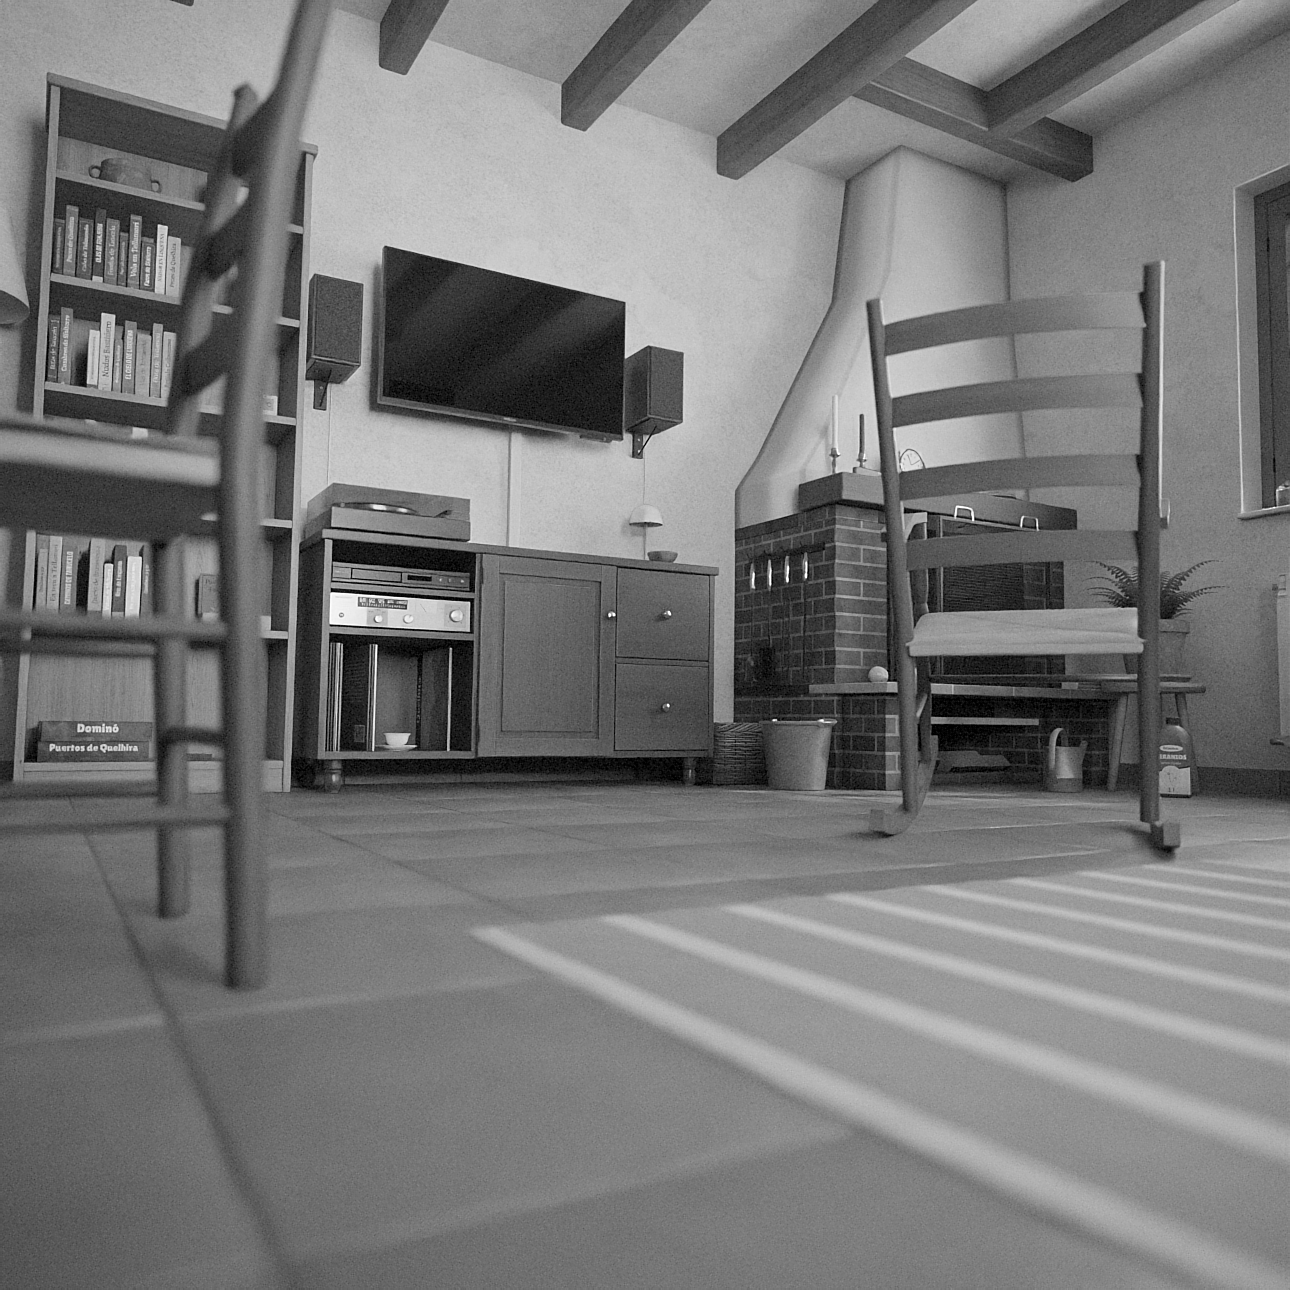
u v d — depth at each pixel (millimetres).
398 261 3512
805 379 4444
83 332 3178
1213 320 3870
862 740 3660
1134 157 4186
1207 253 3902
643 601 3587
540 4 3600
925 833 2184
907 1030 760
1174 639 3625
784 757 3508
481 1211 485
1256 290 3860
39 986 869
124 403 2996
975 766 4171
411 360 3515
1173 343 4003
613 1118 599
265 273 901
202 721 3284
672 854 1787
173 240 3109
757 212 4489
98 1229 462
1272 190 3826
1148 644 2041
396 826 2186
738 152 4257
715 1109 615
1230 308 3816
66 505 977
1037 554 2039
